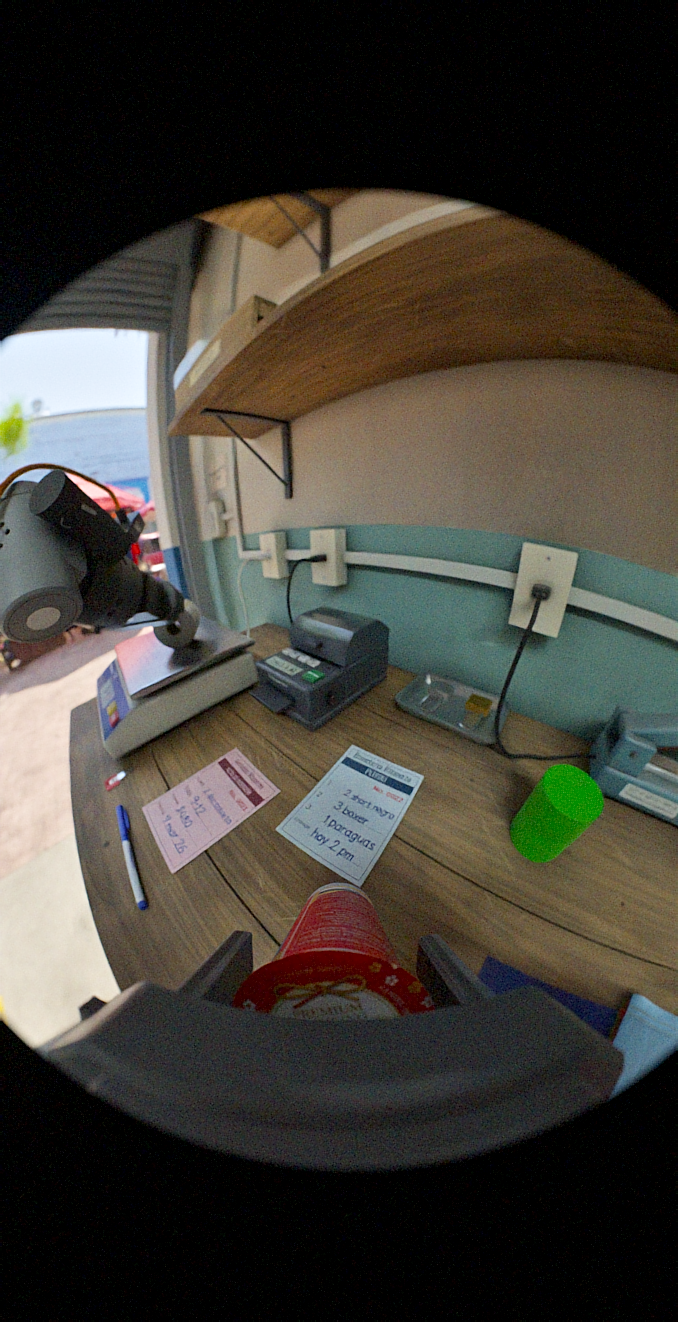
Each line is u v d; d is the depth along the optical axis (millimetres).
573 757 294
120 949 119
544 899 167
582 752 314
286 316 133
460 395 245
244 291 267
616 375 114
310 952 59
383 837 242
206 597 873
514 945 140
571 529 251
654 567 197
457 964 59
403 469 356
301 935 80
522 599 307
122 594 199
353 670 393
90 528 127
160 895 172
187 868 201
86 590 159
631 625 243
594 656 293
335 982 55
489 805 265
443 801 275
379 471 381
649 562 199
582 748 321
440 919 171
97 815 228
